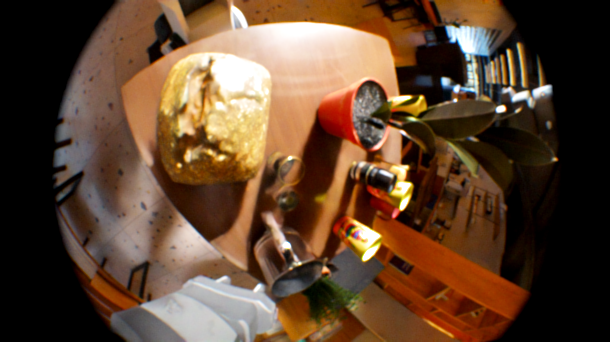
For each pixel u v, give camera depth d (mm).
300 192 291
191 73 85
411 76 633
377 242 341
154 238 605
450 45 1166
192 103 94
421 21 1050
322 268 231
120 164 384
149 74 87
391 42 1241
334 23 890
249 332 65
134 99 84
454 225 1777
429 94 622
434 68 497
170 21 82
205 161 115
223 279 156
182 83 80
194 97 93
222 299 91
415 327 579
